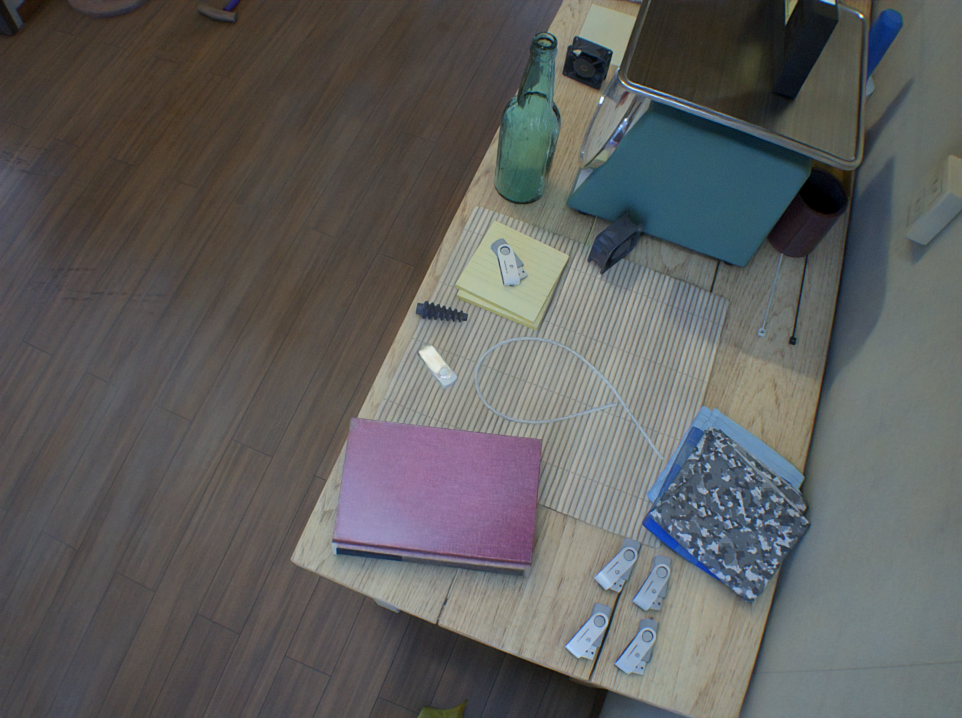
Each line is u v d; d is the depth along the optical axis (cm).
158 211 181.1
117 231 178.3
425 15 212.6
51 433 156.8
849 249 96.6
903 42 97.8
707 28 73.4
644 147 79.2
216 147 189.8
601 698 136.6
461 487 76.9
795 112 69.4
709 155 76.6
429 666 142.3
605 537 78.8
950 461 53.7
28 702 133.4
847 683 55.7
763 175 76.1
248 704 137.1
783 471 81.9
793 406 85.9
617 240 86.3
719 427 83.4
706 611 75.9
